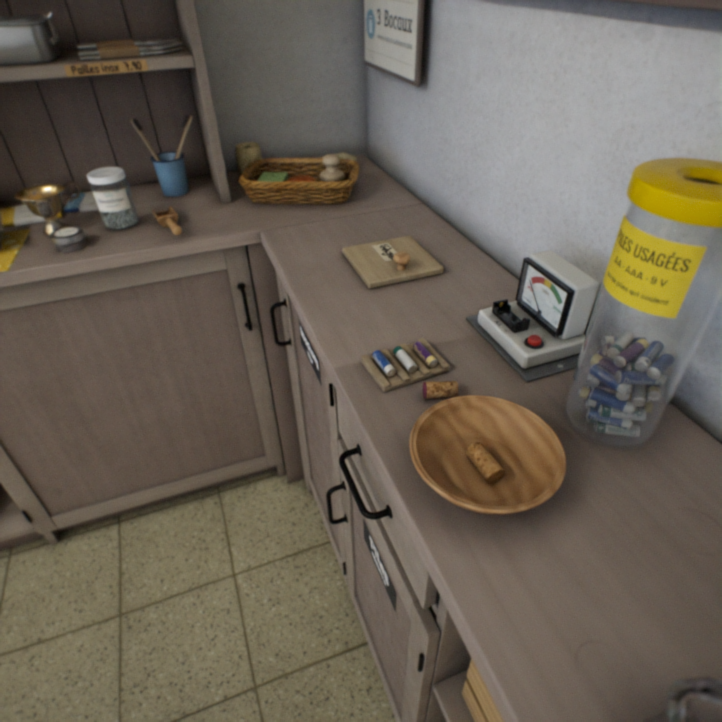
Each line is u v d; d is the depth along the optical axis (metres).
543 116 0.803
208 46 1.247
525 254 0.929
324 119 1.445
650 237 0.465
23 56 0.966
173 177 1.240
